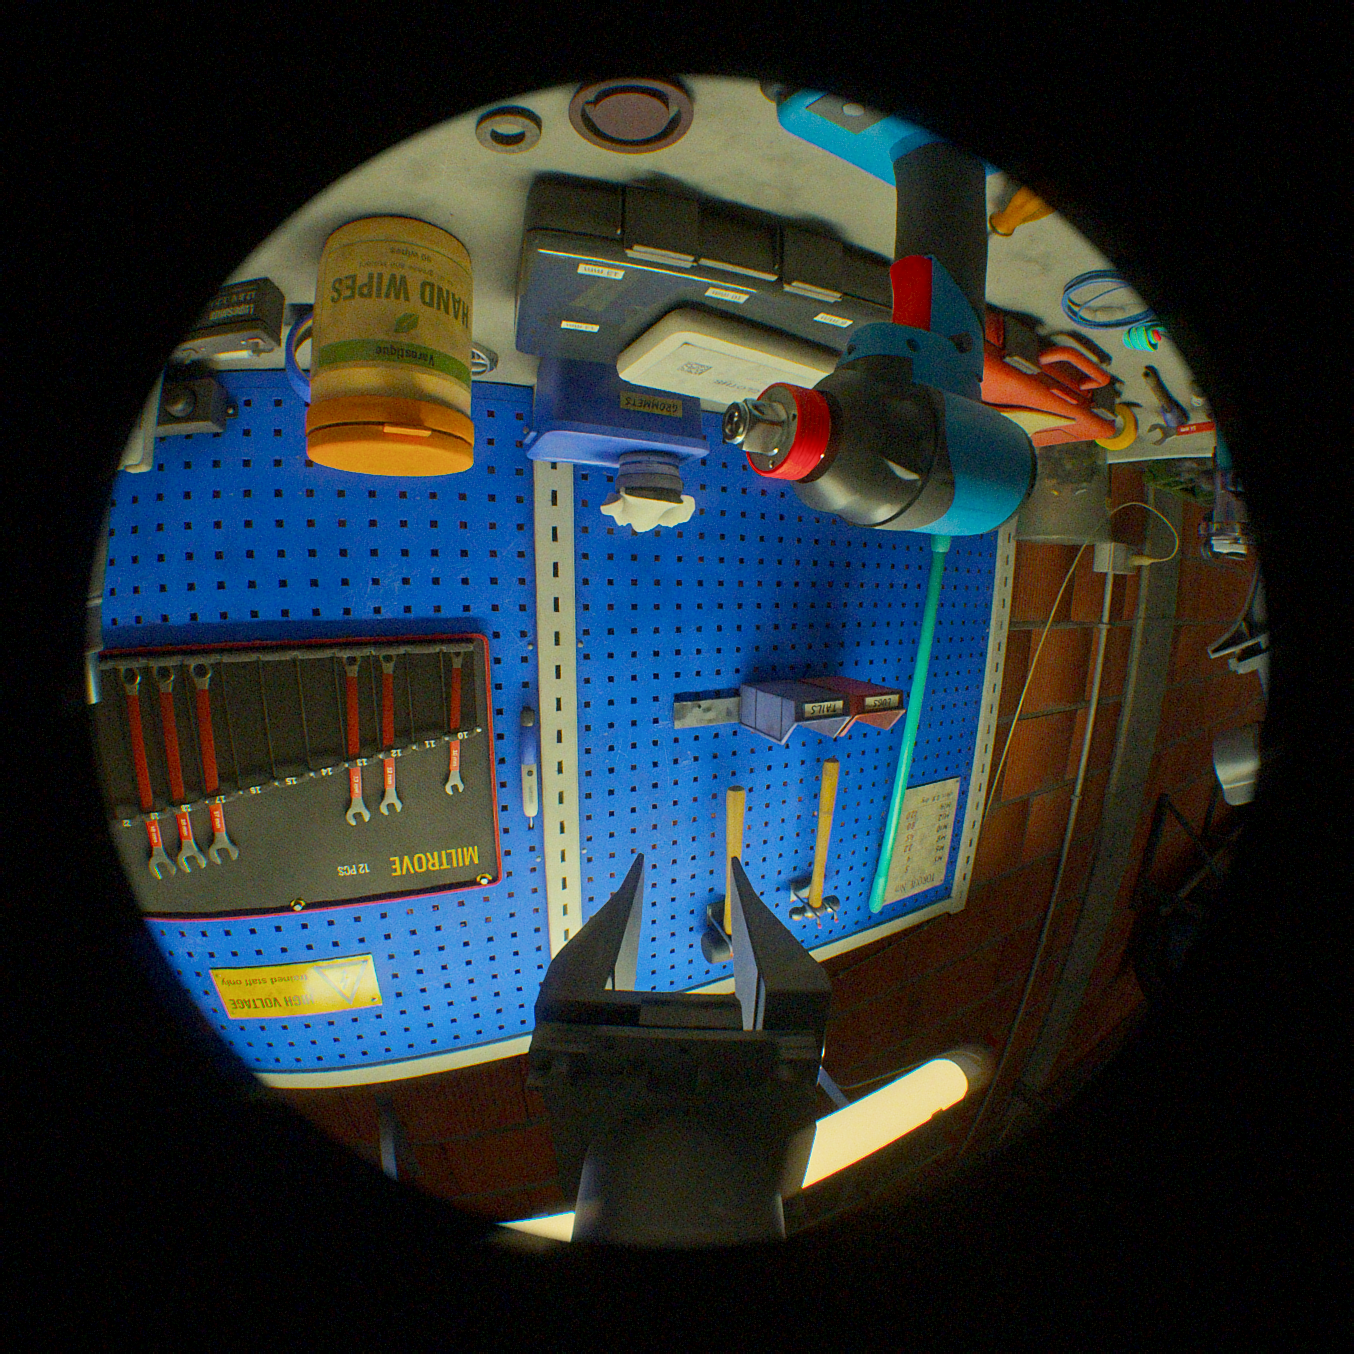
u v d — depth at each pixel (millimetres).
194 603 564
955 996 1451
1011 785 1353
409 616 671
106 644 520
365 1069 728
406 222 313
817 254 341
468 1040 801
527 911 806
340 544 624
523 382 670
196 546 555
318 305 322
